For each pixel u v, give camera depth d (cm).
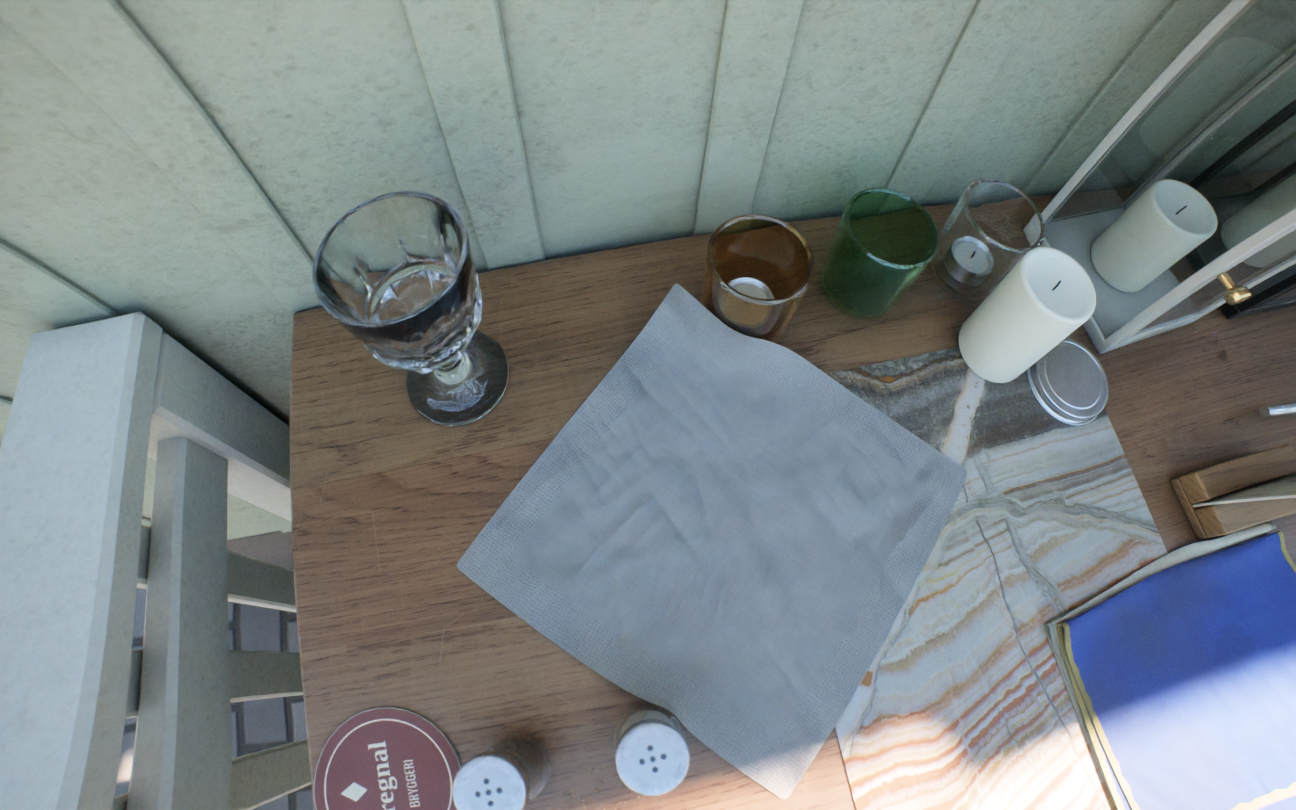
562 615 36.8
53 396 35.3
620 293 45.9
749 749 34.1
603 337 44.4
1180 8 35.0
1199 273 35.7
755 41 32.5
